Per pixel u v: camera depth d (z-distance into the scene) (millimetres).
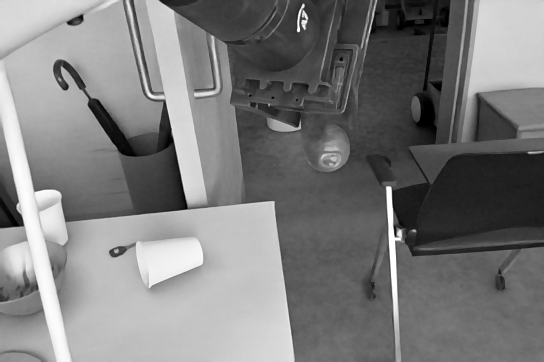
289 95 330
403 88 3401
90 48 1660
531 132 1582
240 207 850
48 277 184
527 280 1659
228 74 1656
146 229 810
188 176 870
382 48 4337
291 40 299
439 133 2157
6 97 173
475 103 1902
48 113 1766
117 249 761
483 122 1846
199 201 899
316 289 1691
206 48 1090
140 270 704
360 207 2122
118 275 711
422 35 4649
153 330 612
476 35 1759
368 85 3505
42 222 741
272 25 278
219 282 683
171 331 609
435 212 1021
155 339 599
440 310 1570
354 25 333
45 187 1924
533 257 1761
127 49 1674
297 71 323
